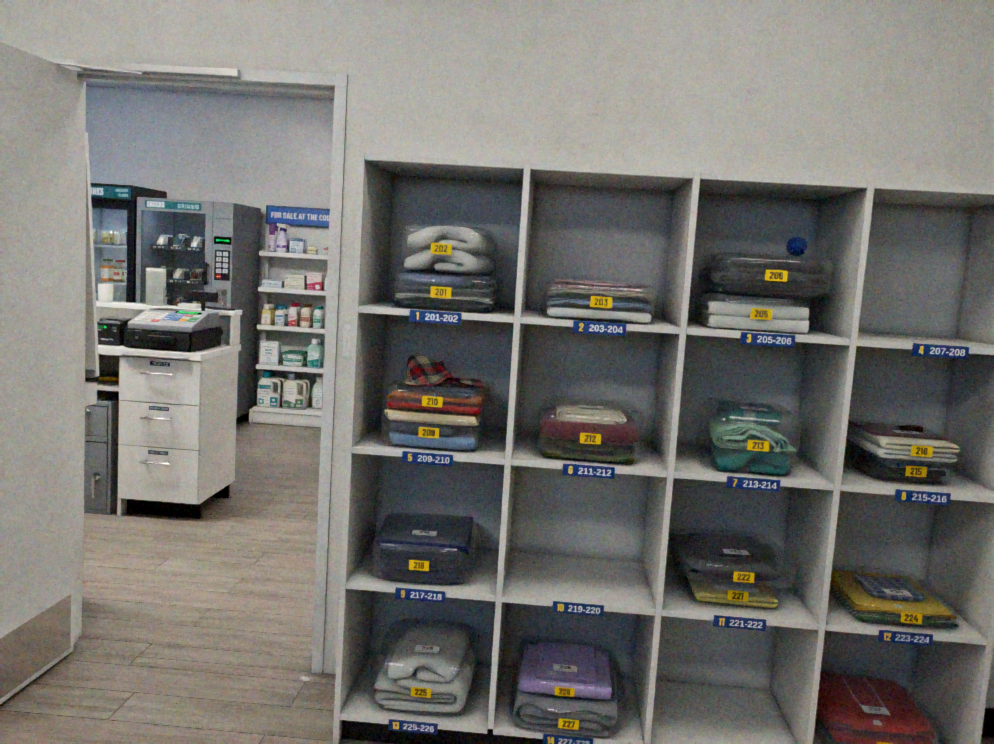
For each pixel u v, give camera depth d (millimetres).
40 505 2925
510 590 2664
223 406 5016
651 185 2717
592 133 2879
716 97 2840
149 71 2924
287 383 7510
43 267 2845
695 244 2876
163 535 4524
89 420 4751
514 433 2686
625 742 2638
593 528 3007
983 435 2631
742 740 2688
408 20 2878
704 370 2921
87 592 3742
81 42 2959
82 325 3189
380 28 2887
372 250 2685
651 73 2845
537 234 2908
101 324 4721
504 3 2852
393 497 3043
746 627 2569
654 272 2896
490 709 2653
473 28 2867
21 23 2966
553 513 3011
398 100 2910
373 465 2939
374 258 2722
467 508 3030
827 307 2687
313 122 7568
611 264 2902
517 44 2863
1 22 2970
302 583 3991
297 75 2915
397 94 2908
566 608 2599
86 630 3381
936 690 2821
